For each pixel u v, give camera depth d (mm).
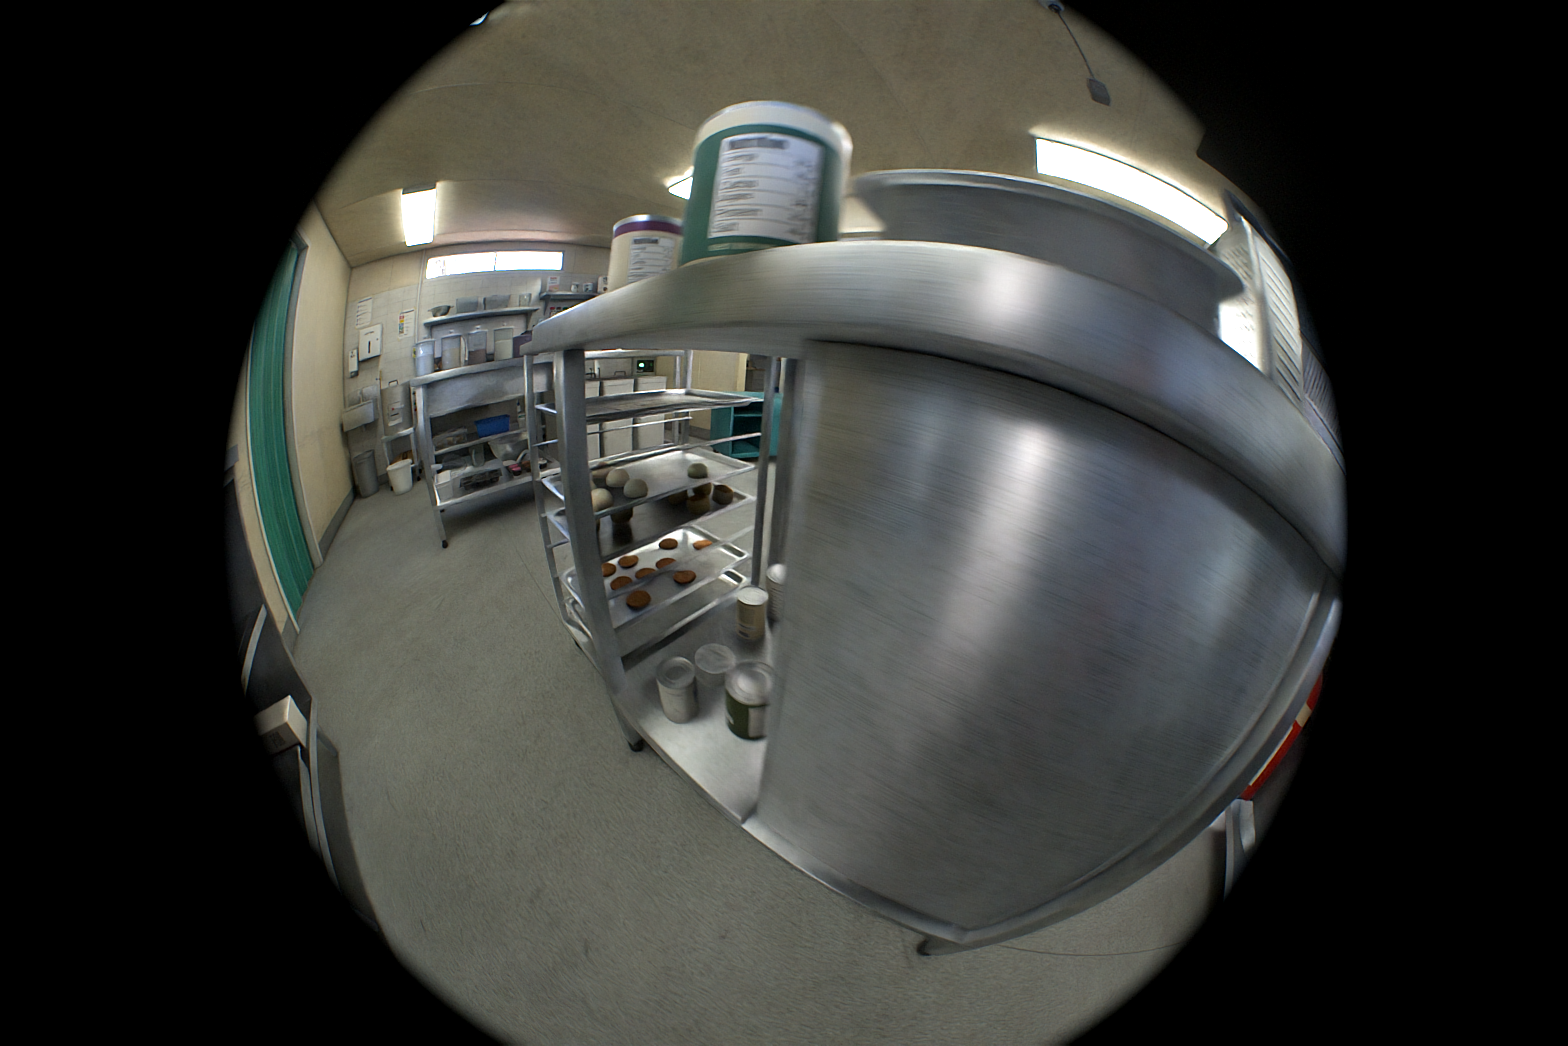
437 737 527
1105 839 126
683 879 473
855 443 197
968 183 115
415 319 1704
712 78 758
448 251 1675
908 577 199
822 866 400
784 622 273
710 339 283
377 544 1140
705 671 679
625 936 320
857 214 2080
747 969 308
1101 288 67
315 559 680
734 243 214
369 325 1210
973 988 199
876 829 286
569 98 628
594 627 554
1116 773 125
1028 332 90
